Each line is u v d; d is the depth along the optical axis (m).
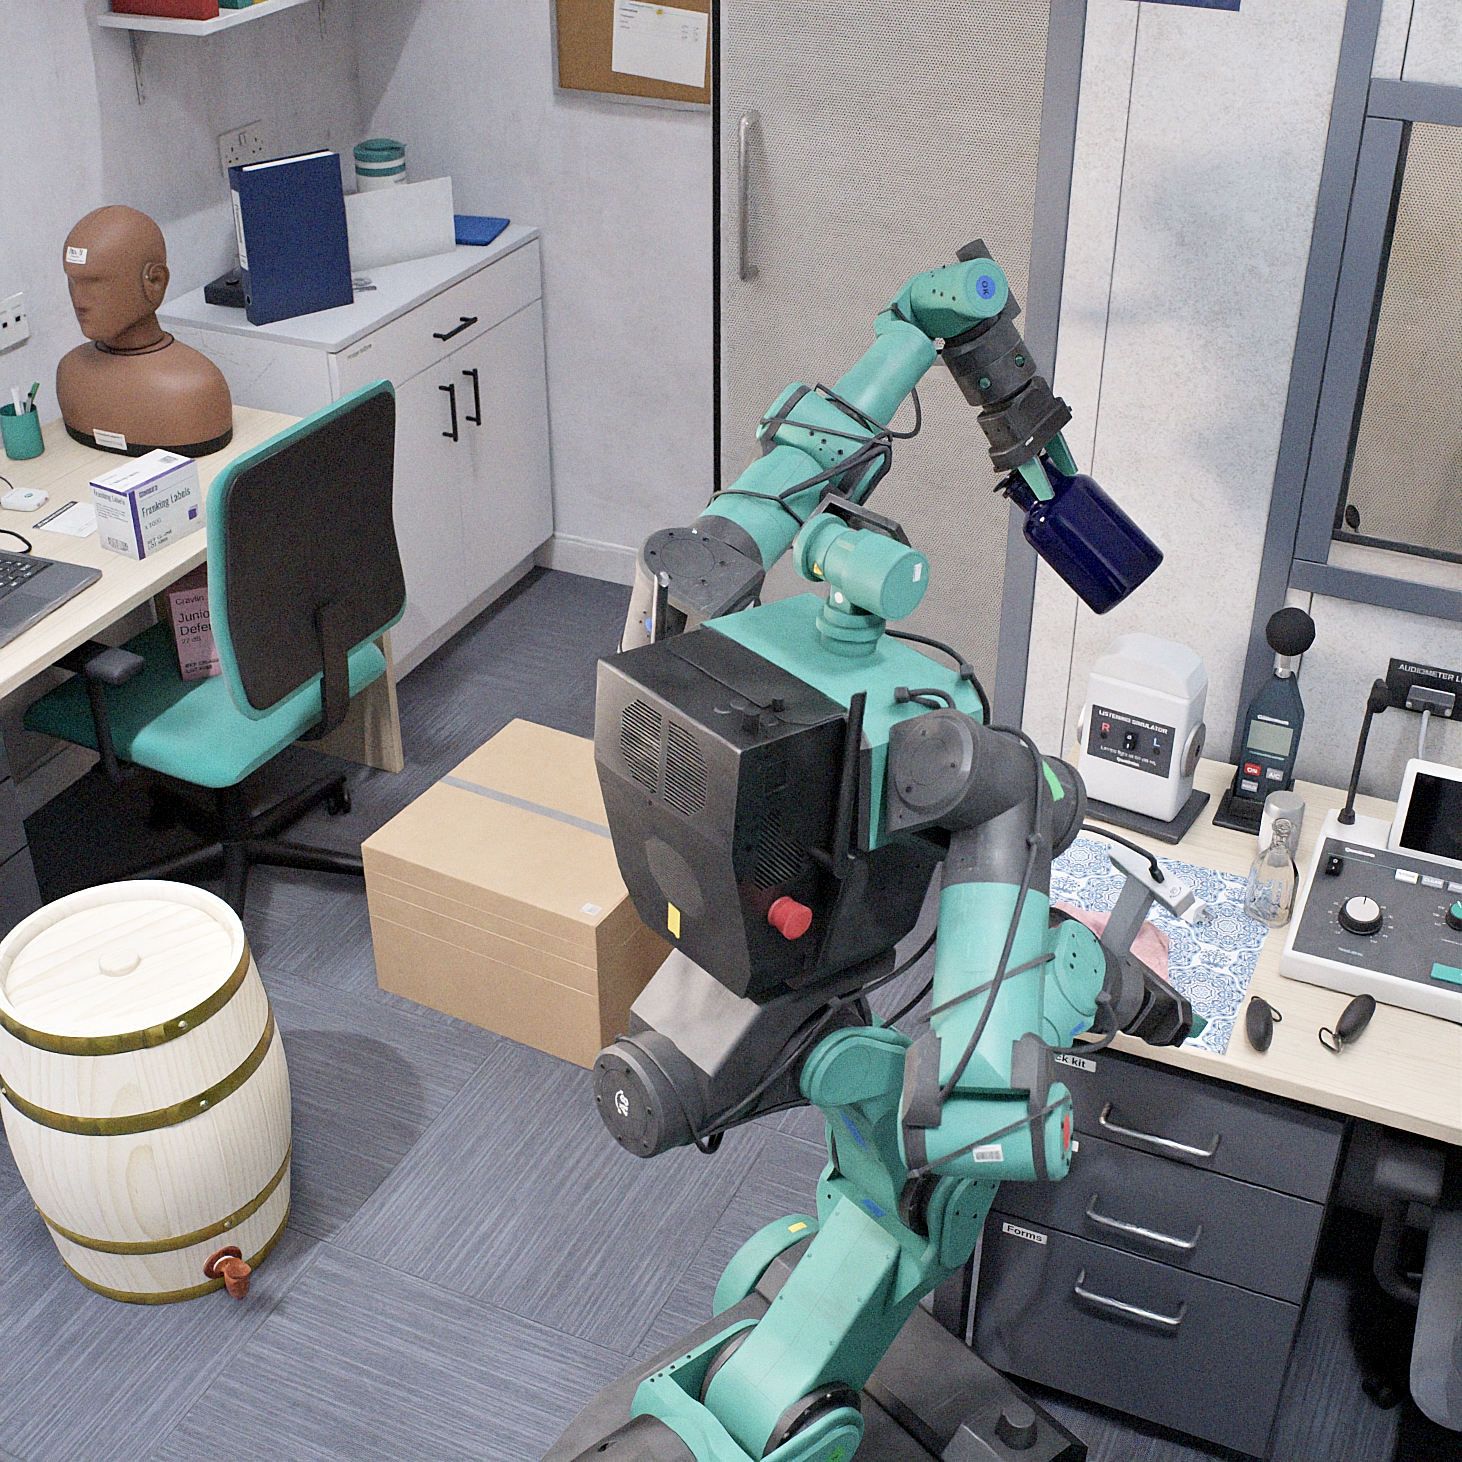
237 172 3.551
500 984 3.192
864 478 2.026
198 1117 2.590
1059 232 2.356
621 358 4.335
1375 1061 2.100
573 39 3.987
